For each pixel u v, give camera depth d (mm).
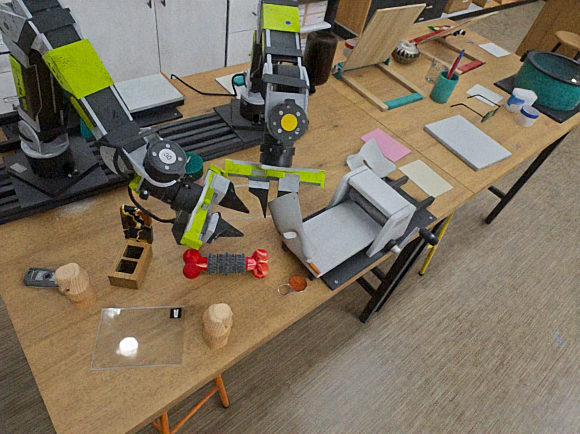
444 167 1266
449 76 1459
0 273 784
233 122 1137
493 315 2011
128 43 2236
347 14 3804
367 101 1462
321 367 1684
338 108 1397
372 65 1662
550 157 3112
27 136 813
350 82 1503
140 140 663
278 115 613
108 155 647
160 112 1197
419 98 1513
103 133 625
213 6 2418
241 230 957
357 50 1447
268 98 634
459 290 2082
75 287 708
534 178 2883
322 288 884
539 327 2008
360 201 968
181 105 1236
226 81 1379
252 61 949
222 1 2434
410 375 1726
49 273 786
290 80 633
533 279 2220
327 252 891
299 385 1619
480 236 2382
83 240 866
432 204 1136
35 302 757
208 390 1549
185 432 1440
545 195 2767
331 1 3137
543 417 1698
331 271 907
